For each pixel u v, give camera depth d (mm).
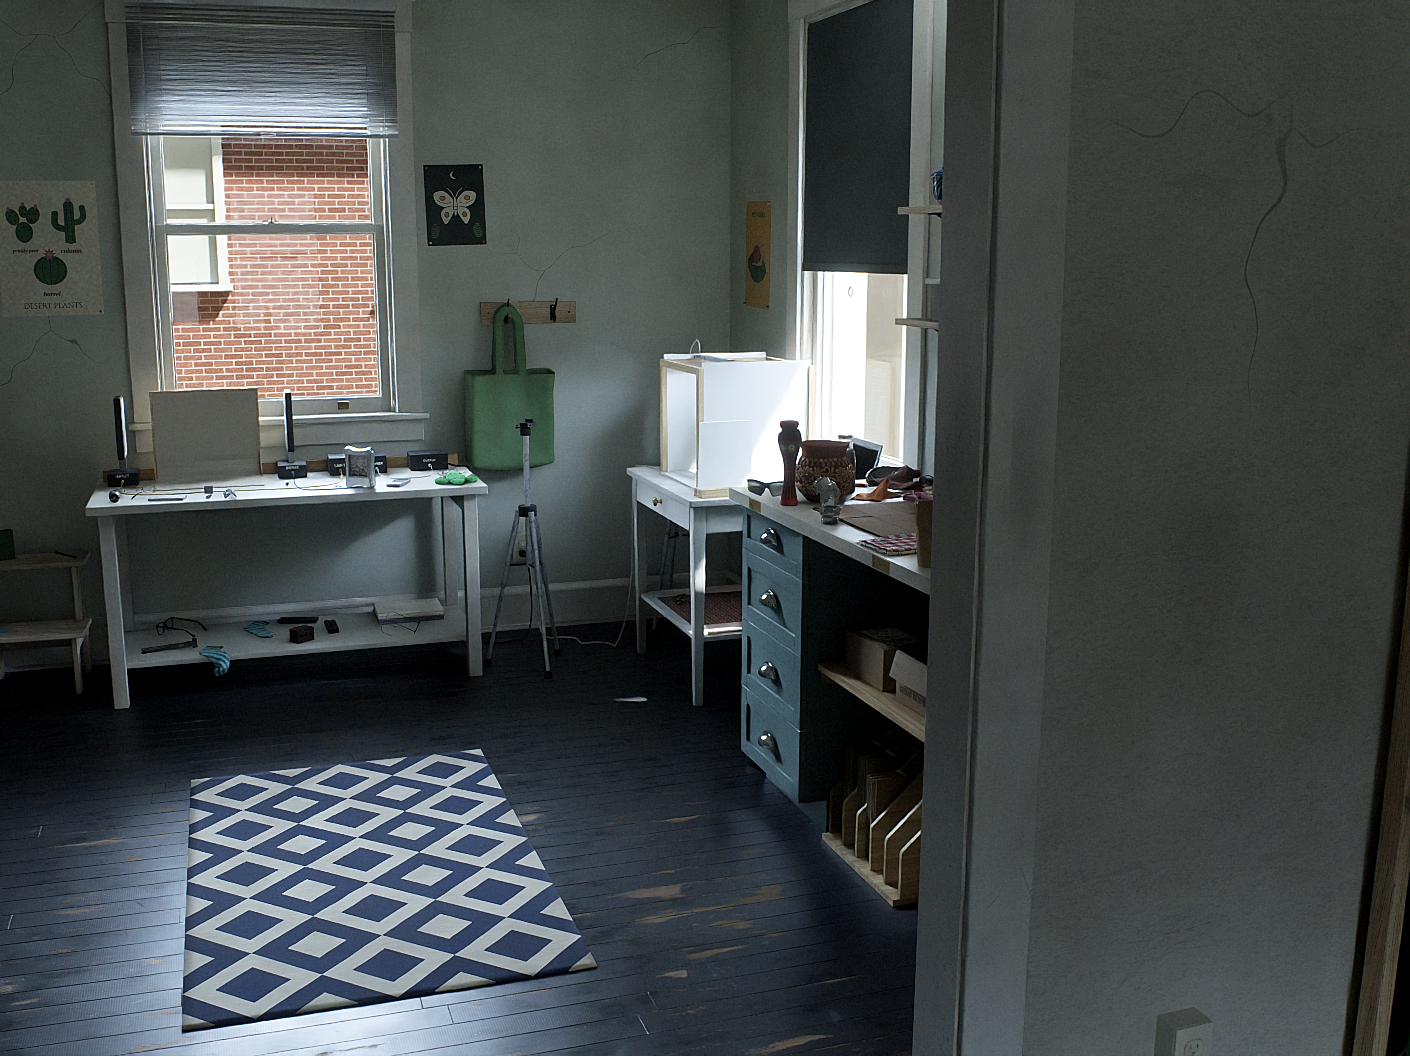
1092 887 2087
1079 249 1876
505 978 3110
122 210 5223
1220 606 2066
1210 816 2136
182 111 5193
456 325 5728
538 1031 2906
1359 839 2250
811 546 3726
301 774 4330
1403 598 2183
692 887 3576
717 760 4477
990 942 2023
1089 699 2020
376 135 5426
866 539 3380
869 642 3599
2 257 5134
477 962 3180
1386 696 2210
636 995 3049
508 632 5983
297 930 3324
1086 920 2096
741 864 3712
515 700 5074
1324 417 2064
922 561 3078
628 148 5819
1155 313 1933
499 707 4996
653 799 4155
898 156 4509
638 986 3088
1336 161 1986
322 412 5664
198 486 5164
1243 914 2198
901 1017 2958
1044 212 1828
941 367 1968
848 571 3776
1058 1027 2118
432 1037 2878
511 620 6022
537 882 3591
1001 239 1815
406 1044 2851
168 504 4850
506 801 4124
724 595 5581
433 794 4175
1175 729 2082
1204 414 1992
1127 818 2084
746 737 4231
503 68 5594
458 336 5739
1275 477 2054
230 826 3930
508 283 5764
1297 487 2071
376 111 5415
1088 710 2023
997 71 1783
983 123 1816
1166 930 2151
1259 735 2138
